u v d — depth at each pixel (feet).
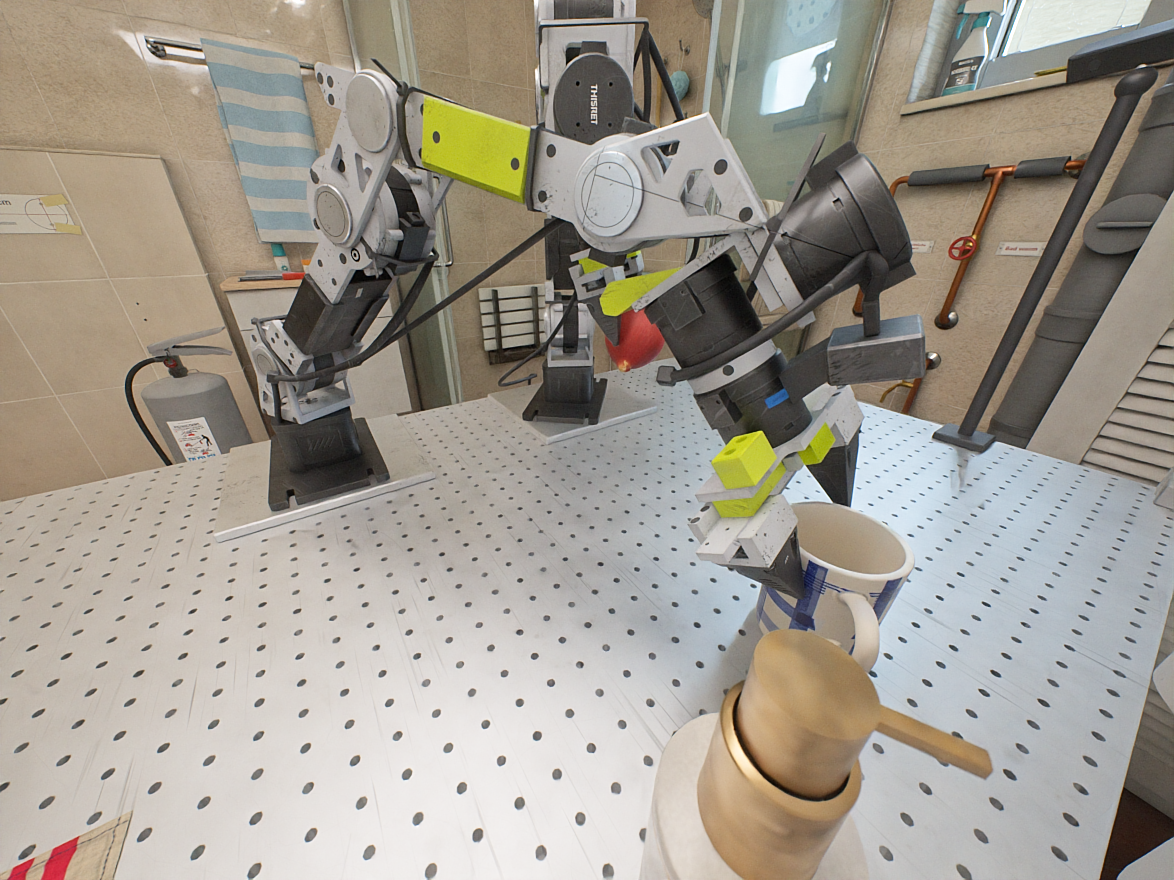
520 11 5.383
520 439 2.106
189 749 0.845
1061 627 1.098
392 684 0.966
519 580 1.266
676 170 0.691
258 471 1.755
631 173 0.715
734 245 0.750
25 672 0.995
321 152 4.870
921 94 3.799
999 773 0.803
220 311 4.802
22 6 3.496
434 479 1.767
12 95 3.632
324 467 1.720
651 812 0.408
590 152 0.759
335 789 0.784
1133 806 2.622
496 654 1.033
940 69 3.808
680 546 1.386
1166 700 0.922
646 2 5.703
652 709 0.913
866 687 0.276
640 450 1.996
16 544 1.406
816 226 0.671
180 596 1.202
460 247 6.099
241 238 4.784
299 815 0.749
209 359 4.873
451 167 0.876
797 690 0.274
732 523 0.803
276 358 1.463
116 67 3.868
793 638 0.309
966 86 3.475
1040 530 1.458
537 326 7.008
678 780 0.397
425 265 1.274
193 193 4.444
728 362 0.820
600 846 0.710
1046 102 3.060
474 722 0.890
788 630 0.315
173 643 1.064
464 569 1.294
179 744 0.854
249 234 4.807
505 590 1.218
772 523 0.766
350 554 1.360
